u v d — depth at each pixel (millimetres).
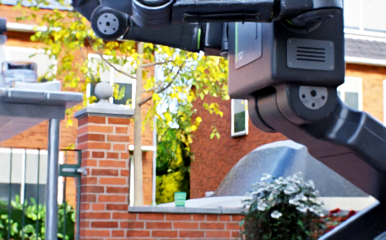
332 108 1756
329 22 1754
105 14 2036
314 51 1734
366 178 1893
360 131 1786
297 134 1847
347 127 1807
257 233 5323
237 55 1907
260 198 5309
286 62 1714
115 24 2043
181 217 6459
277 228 5160
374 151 1789
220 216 6583
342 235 1982
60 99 1633
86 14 2056
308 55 1729
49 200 1673
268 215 5246
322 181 9183
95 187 6173
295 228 5161
